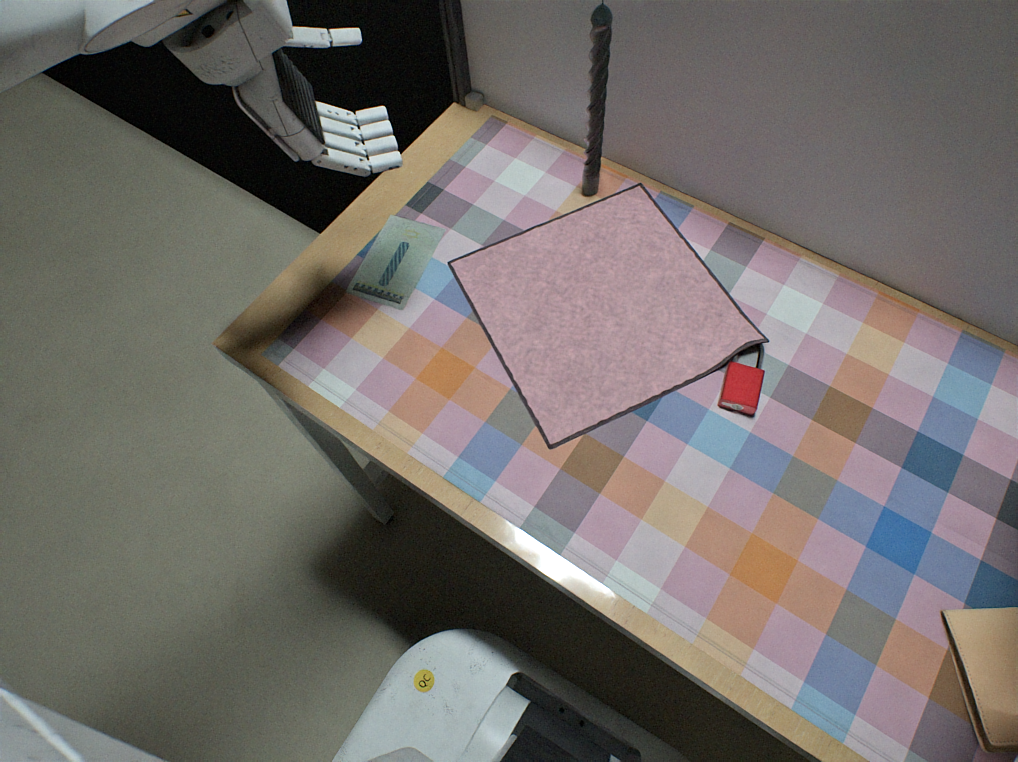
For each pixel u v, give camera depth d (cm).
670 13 66.1
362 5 98.5
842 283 76.5
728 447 68.0
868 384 70.4
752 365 72.2
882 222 70.1
